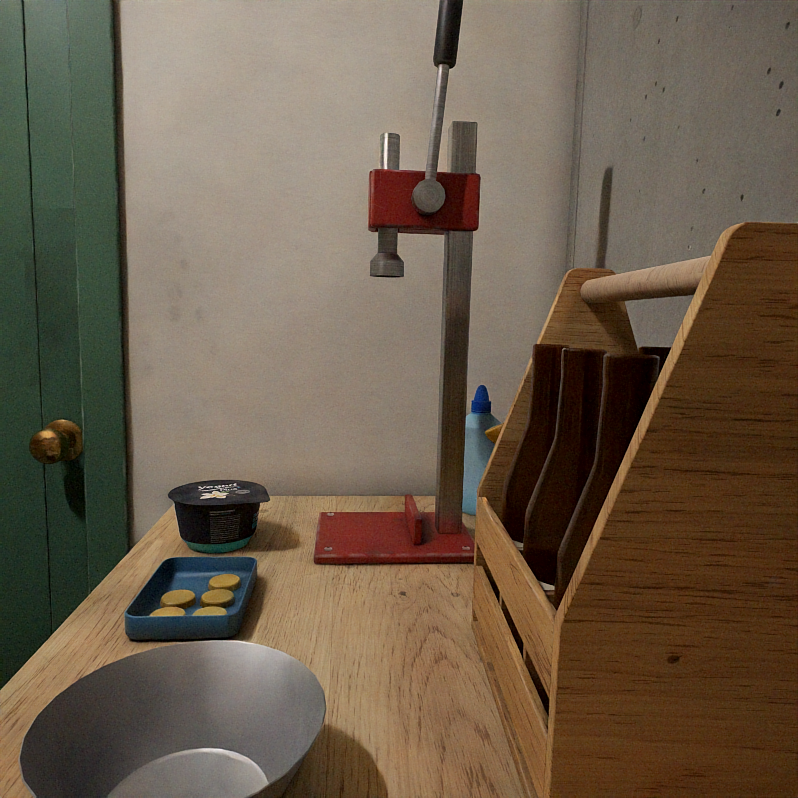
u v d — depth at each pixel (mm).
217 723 367
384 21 842
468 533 723
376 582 609
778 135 463
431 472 928
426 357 905
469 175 659
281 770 330
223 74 834
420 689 433
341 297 884
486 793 338
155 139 837
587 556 278
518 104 871
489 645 442
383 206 655
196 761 353
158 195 847
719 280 262
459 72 859
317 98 848
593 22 815
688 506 274
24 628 993
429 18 847
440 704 416
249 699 369
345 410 905
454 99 863
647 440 270
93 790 318
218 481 740
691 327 264
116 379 861
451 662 468
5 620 988
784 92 457
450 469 708
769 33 474
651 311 650
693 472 272
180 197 849
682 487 273
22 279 926
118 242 841
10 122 897
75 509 975
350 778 347
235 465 902
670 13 621
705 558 278
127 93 827
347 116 854
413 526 679
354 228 874
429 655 477
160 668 371
